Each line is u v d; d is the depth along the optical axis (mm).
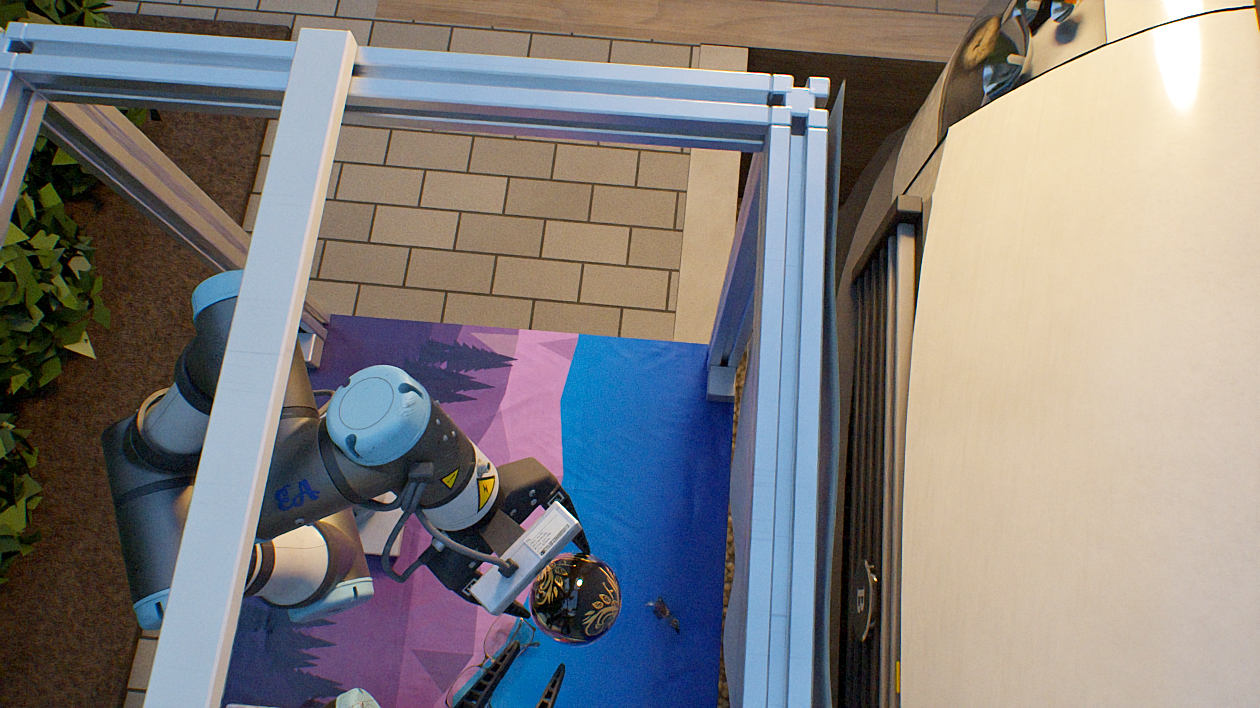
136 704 1730
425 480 556
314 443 557
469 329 1207
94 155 735
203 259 935
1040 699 977
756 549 508
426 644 1089
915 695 1110
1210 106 1057
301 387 593
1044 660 984
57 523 1814
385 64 605
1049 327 1092
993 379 1132
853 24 2168
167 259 1982
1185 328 985
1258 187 1003
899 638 1201
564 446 1159
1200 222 1016
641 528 1127
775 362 540
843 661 2495
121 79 605
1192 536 919
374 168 2066
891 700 1181
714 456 1153
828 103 2348
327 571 881
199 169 2047
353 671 1081
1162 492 948
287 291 540
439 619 1097
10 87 606
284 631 1095
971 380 1159
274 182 561
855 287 1663
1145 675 910
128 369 1909
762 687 486
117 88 630
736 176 2051
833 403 546
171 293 1959
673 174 2054
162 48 610
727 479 1144
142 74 604
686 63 2141
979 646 1050
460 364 1193
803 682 487
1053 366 1072
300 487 554
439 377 1188
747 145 617
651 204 2032
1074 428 1030
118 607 1765
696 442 1159
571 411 1172
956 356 1193
